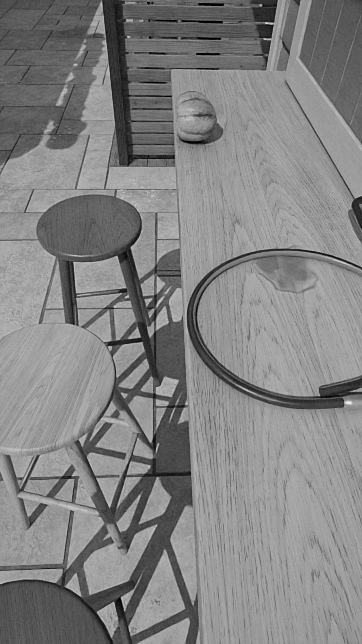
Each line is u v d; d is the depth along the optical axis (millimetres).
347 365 462
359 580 322
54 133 3210
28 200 2569
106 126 3319
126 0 2207
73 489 1395
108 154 2999
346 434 405
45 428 761
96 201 1276
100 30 5217
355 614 307
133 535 1301
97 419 786
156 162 2936
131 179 2770
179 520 1335
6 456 935
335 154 761
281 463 384
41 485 1399
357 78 683
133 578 1223
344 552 335
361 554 334
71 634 559
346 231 634
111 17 2209
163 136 2806
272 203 682
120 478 1176
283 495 364
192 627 1148
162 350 1801
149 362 1554
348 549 336
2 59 4368
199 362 460
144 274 2131
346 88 724
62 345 894
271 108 953
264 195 698
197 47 2394
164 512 1350
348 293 541
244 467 380
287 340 484
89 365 860
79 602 583
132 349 1800
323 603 311
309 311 517
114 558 1257
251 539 340
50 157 2950
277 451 392
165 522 1329
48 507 1352
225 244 605
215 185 716
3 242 2282
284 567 327
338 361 465
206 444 395
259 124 892
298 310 518
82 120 3386
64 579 1221
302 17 930
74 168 2852
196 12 2261
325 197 699
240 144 825
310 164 776
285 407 420
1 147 3034
